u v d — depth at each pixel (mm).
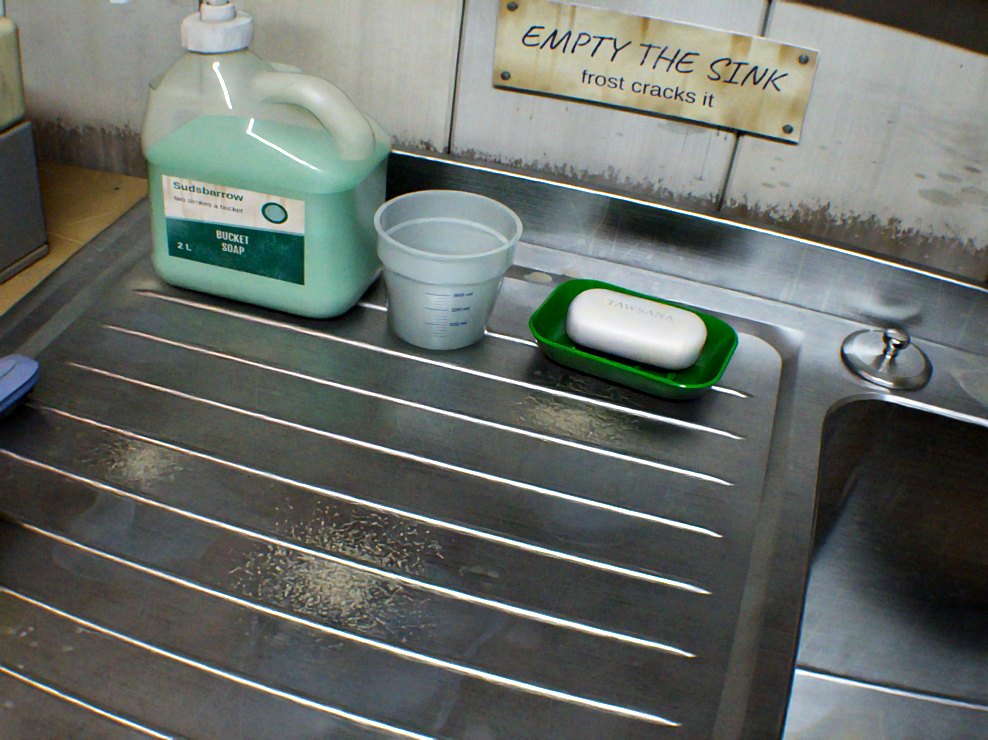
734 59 631
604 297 653
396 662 466
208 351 637
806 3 596
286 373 627
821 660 829
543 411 620
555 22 652
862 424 669
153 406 594
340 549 520
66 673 438
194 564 501
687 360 630
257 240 637
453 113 737
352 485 557
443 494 558
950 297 680
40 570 485
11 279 710
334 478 560
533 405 624
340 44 716
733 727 441
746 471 592
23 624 457
